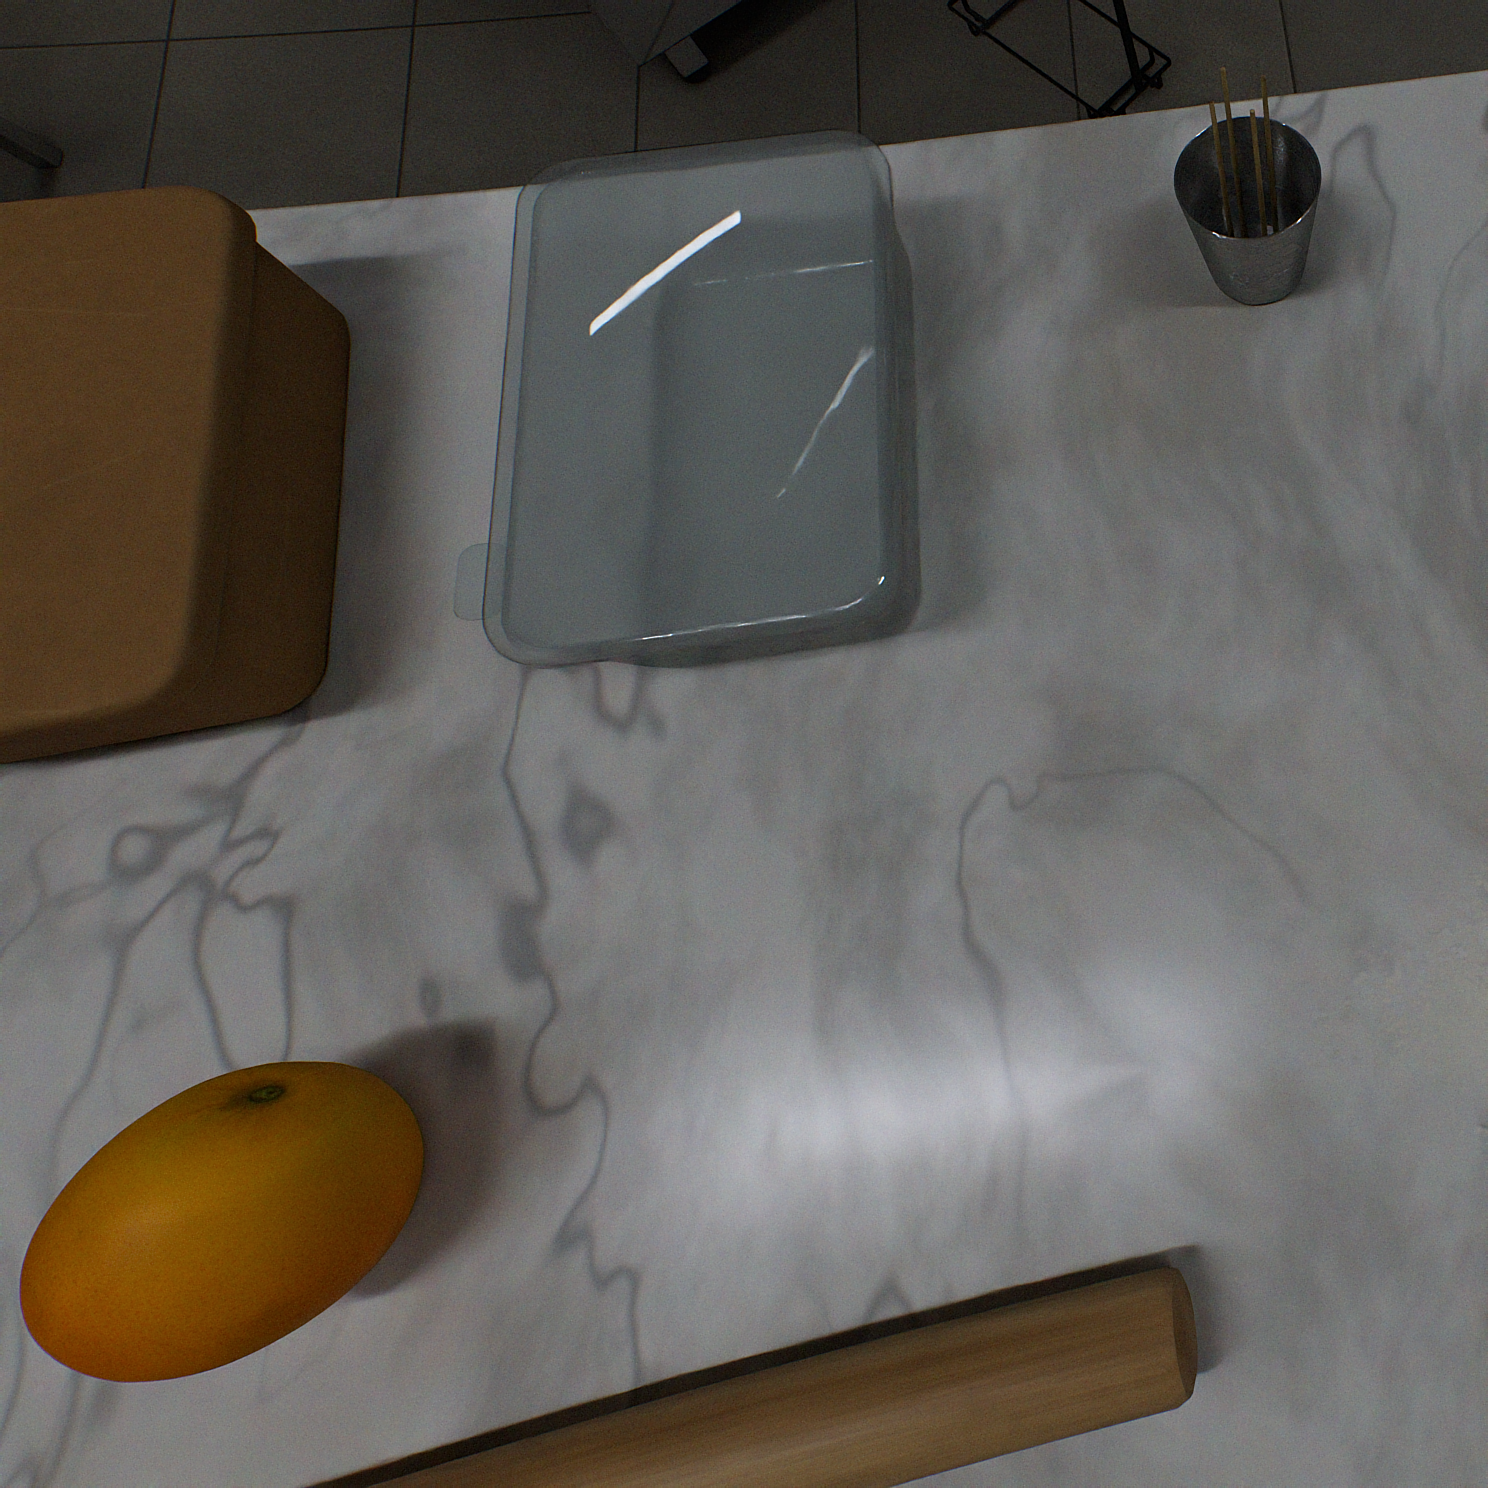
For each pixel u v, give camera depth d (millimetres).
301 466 360
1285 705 354
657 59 1479
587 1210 313
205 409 327
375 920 337
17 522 316
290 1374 303
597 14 1287
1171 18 1494
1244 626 362
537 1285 307
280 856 343
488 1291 307
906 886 338
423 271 405
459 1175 316
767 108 1455
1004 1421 270
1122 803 345
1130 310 398
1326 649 359
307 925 337
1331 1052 323
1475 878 337
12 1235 314
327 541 365
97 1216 255
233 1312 262
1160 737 351
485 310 400
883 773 349
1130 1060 323
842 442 383
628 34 1321
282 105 1457
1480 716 352
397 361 394
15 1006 332
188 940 336
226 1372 304
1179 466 379
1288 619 362
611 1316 305
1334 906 335
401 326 398
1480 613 362
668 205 413
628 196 414
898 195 414
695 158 1432
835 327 397
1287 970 330
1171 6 1500
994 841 342
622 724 354
